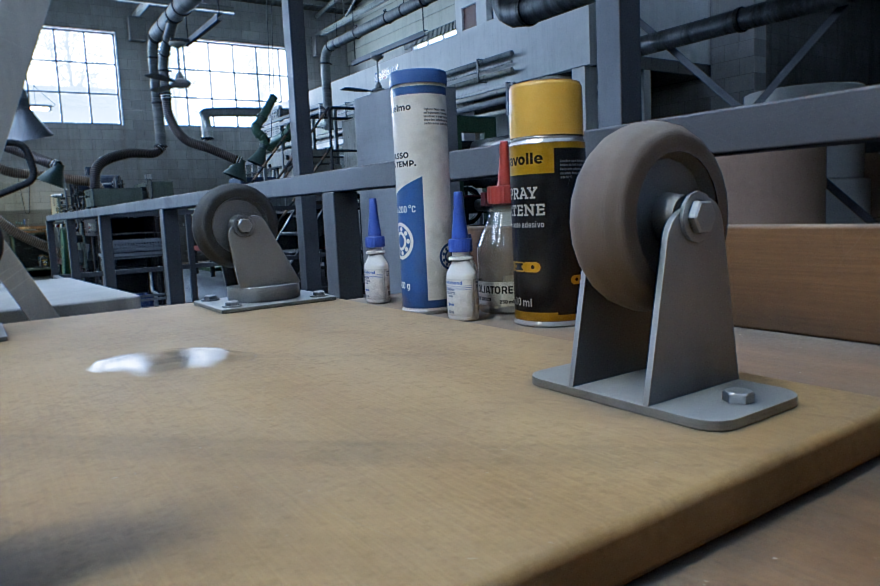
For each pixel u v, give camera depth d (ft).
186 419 0.963
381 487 0.696
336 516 0.635
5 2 2.261
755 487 0.707
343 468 0.753
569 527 0.592
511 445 0.800
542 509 0.629
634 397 0.920
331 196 4.181
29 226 43.285
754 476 0.706
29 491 0.727
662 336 0.883
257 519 0.636
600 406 0.934
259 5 50.606
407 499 0.665
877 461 0.876
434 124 2.199
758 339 1.635
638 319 1.054
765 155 15.711
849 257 1.542
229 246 2.106
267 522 0.629
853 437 0.820
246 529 0.617
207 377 1.210
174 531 0.619
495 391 1.033
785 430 0.805
